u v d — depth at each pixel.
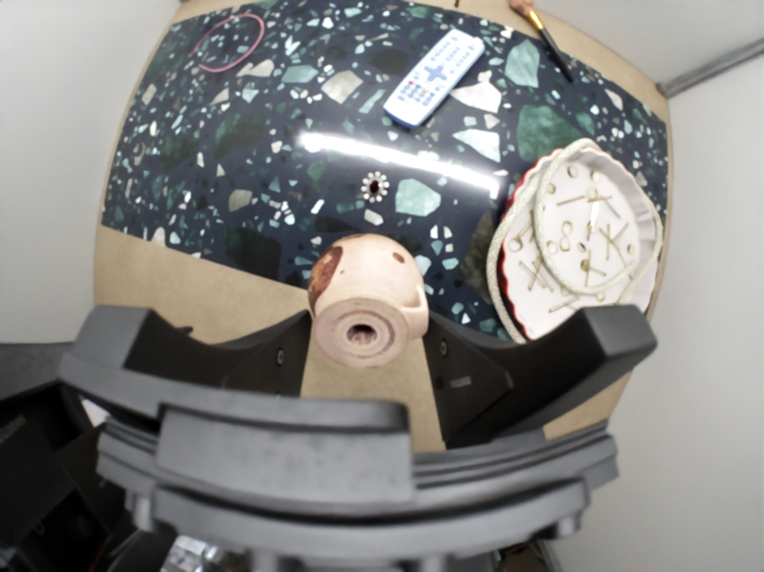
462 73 0.277
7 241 0.129
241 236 0.341
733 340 0.140
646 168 0.287
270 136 0.320
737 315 0.139
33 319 0.207
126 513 0.050
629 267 0.295
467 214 0.322
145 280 0.364
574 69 0.273
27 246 0.180
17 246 0.155
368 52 0.294
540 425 0.065
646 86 0.258
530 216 0.309
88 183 0.302
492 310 0.337
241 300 0.356
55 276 0.263
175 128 0.321
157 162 0.331
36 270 0.210
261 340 0.083
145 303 0.371
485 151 0.309
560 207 0.304
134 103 0.315
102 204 0.351
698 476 0.116
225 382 0.054
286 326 0.105
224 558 0.502
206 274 0.354
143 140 0.326
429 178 0.318
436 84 0.278
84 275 0.346
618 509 0.223
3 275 0.127
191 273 0.356
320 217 0.332
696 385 0.189
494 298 0.316
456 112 0.303
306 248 0.339
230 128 0.319
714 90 0.123
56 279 0.266
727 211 0.162
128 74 0.276
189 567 0.401
